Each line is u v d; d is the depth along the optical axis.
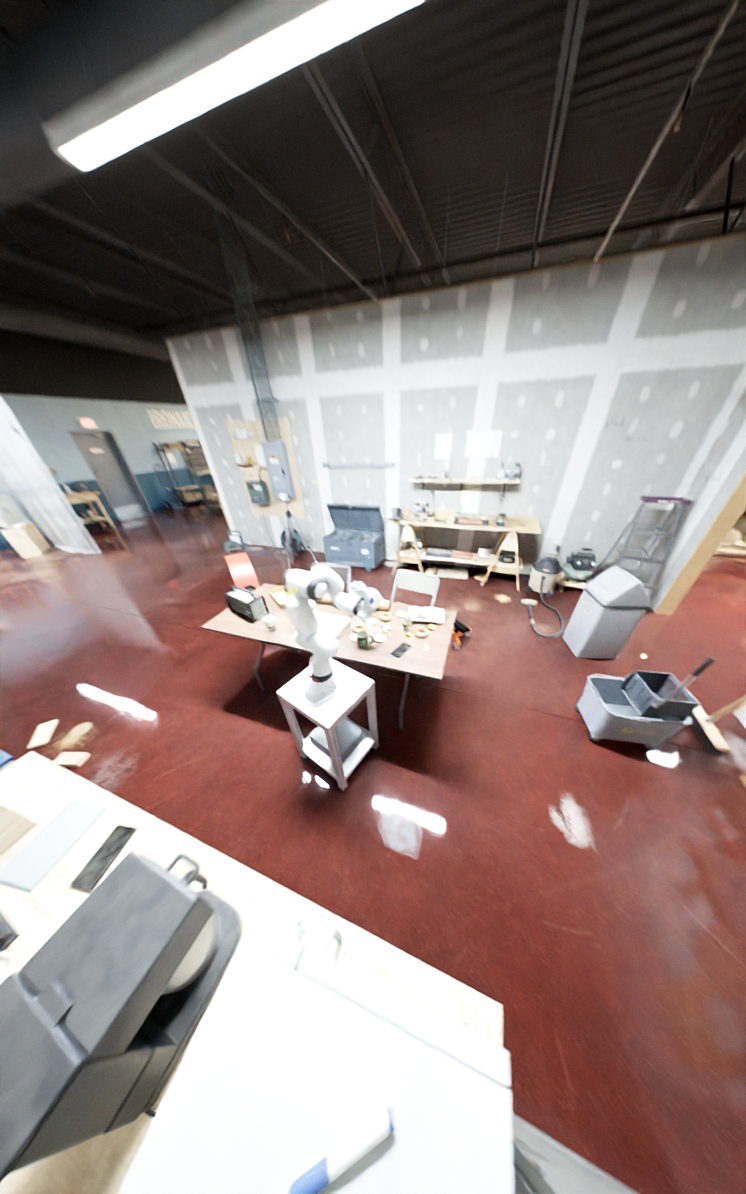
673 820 1.622
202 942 0.597
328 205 3.505
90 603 3.992
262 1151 0.354
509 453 3.578
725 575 4.111
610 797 1.731
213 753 2.050
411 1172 0.342
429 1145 0.354
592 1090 0.974
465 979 1.178
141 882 0.526
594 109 2.496
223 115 2.452
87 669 2.843
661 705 1.737
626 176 3.212
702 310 2.522
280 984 0.461
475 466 3.783
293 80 2.232
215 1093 0.386
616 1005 1.114
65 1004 0.409
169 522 7.660
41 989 0.426
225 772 1.932
